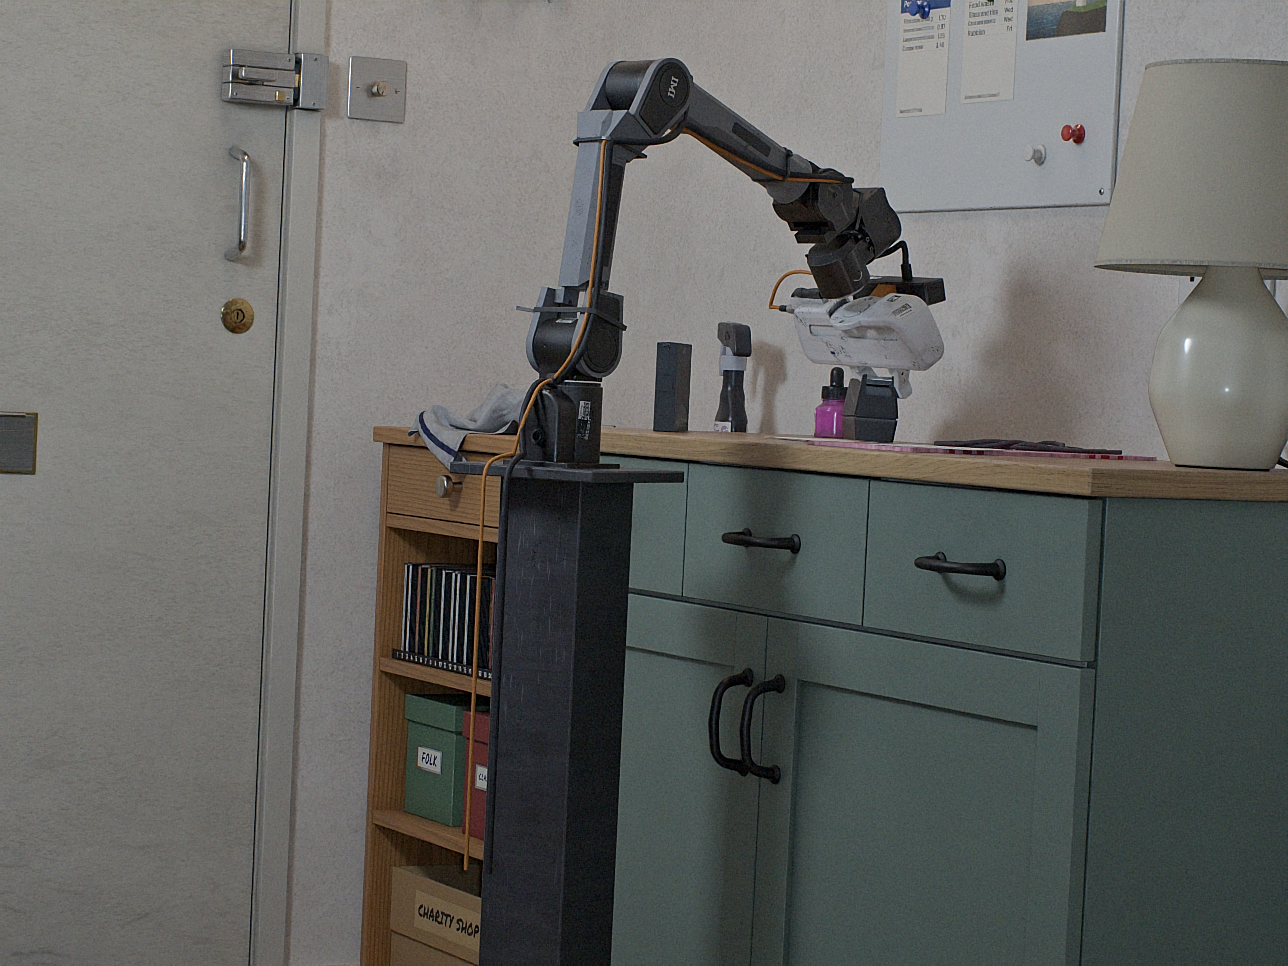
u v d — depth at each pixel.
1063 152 3.558
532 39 4.419
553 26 4.434
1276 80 2.972
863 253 3.480
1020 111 3.631
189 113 4.169
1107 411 3.492
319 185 4.268
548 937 3.185
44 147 4.072
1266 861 2.983
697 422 4.259
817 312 3.534
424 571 4.221
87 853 4.153
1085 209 3.535
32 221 4.069
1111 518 2.867
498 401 4.088
